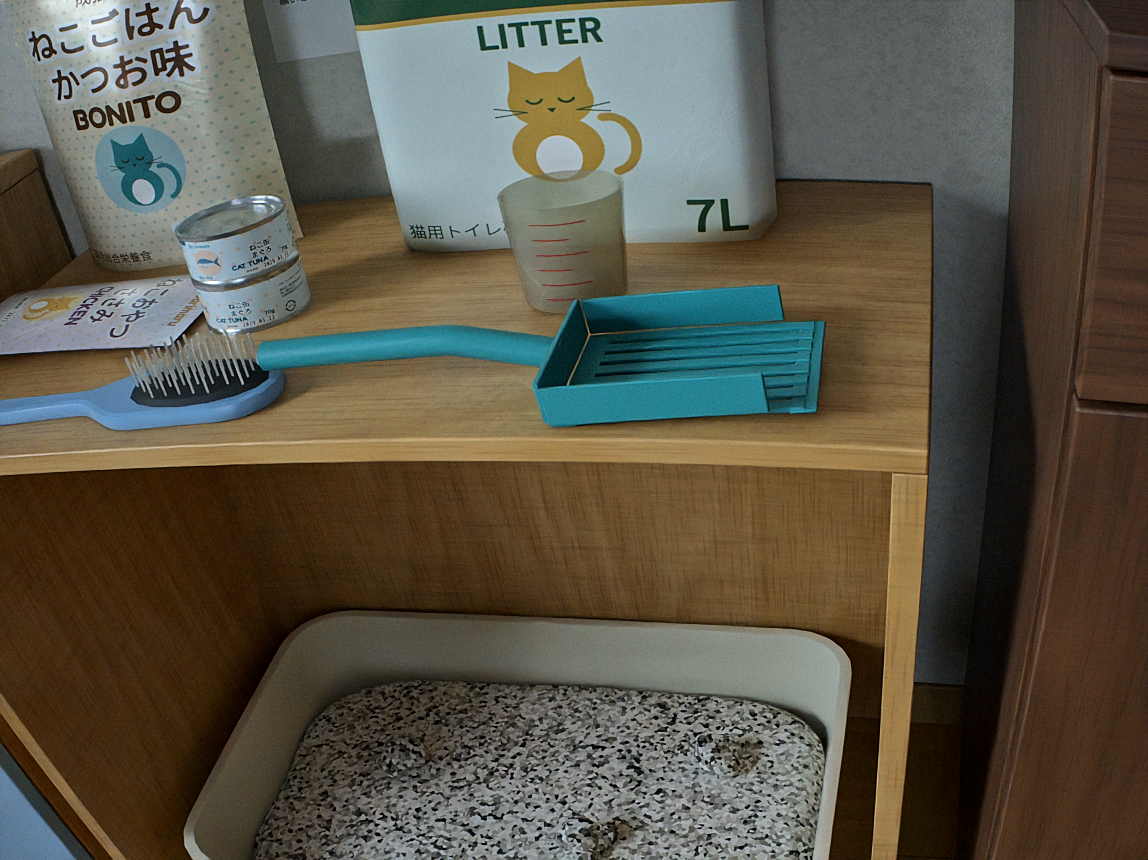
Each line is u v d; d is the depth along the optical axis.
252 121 0.687
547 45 0.590
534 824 1.075
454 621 1.162
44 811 0.956
